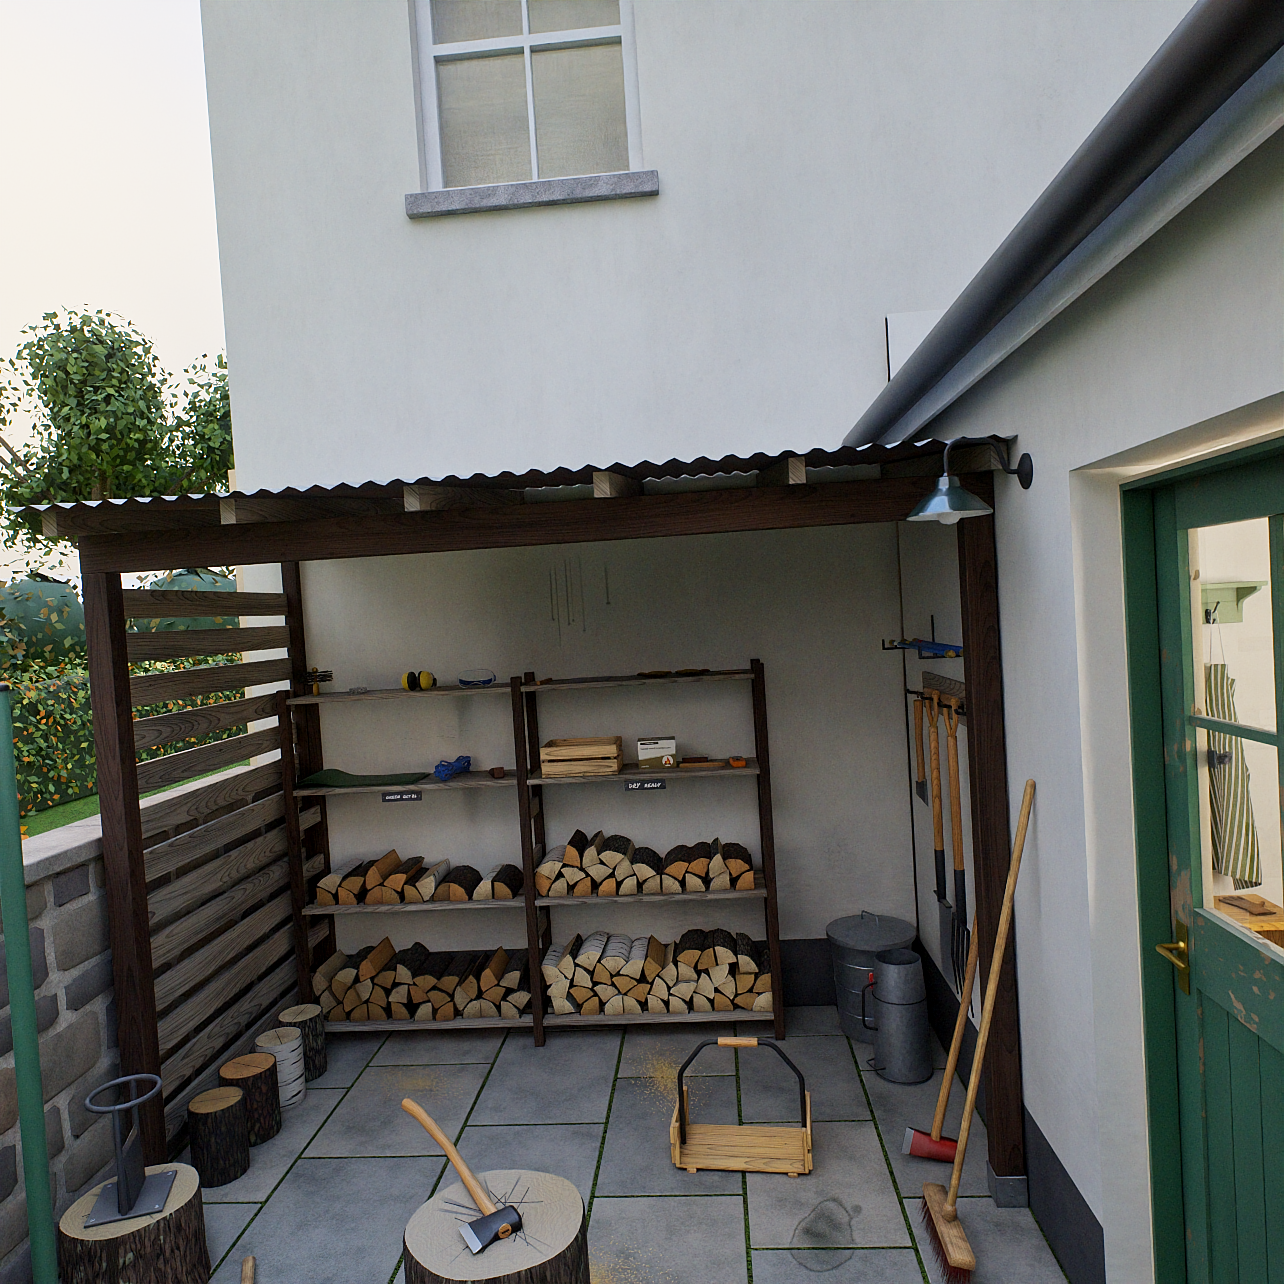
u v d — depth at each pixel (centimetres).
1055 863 231.5
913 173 393.7
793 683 405.5
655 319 404.0
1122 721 209.8
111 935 285.7
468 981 392.0
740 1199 279.3
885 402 299.9
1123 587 204.6
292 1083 349.5
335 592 419.1
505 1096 348.0
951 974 322.7
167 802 316.5
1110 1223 214.2
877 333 397.3
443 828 419.5
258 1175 307.0
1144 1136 212.9
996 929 265.9
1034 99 389.0
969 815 308.9
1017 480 242.7
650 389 405.3
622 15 410.9
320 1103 351.2
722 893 378.7
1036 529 230.9
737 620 406.3
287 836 390.8
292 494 280.4
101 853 289.6
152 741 310.1
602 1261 256.3
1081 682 210.1
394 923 422.9
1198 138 130.5
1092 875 211.5
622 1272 251.6
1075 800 216.0
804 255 398.3
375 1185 297.6
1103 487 208.1
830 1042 374.6
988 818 264.9
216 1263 265.4
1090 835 211.2
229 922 365.7
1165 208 140.6
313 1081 368.7
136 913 286.9
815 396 400.2
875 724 403.6
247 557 278.5
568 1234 211.8
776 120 397.0
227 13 412.7
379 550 275.5
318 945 420.7
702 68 398.5
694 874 382.8
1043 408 221.5
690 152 400.2
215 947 340.8
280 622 421.5
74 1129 274.0
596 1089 349.0
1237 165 138.4
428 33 417.5
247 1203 292.9
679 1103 305.7
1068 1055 230.3
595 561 409.9
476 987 391.8
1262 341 134.8
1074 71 387.4
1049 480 220.4
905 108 392.9
